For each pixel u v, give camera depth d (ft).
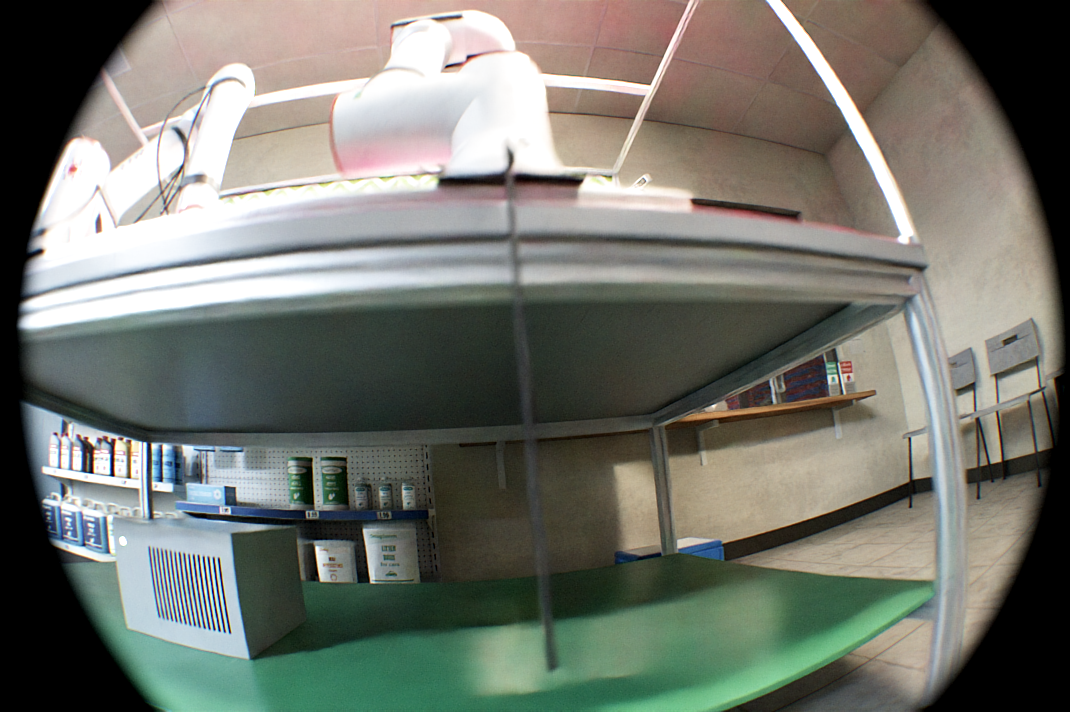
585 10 6.579
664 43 7.331
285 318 1.682
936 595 1.349
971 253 6.190
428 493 6.493
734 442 7.633
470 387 3.050
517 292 1.089
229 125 2.088
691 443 7.521
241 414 3.348
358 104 1.536
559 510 6.924
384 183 5.577
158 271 1.142
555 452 7.176
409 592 3.658
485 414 4.044
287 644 1.919
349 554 5.180
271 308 1.268
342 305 1.323
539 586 3.754
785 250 1.520
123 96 5.422
